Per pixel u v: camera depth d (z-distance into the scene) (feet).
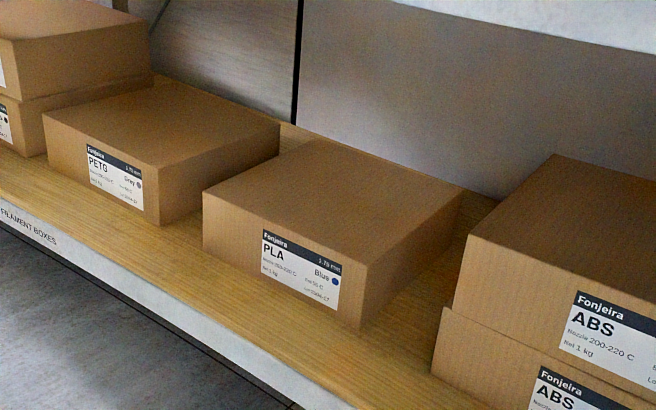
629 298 1.540
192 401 2.420
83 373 2.506
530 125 2.876
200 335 2.236
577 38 1.181
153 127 2.782
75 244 2.527
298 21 3.443
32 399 2.388
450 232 2.560
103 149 2.621
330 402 1.940
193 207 2.685
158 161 2.505
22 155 3.000
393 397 1.885
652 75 2.543
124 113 2.885
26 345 2.618
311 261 2.133
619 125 2.667
